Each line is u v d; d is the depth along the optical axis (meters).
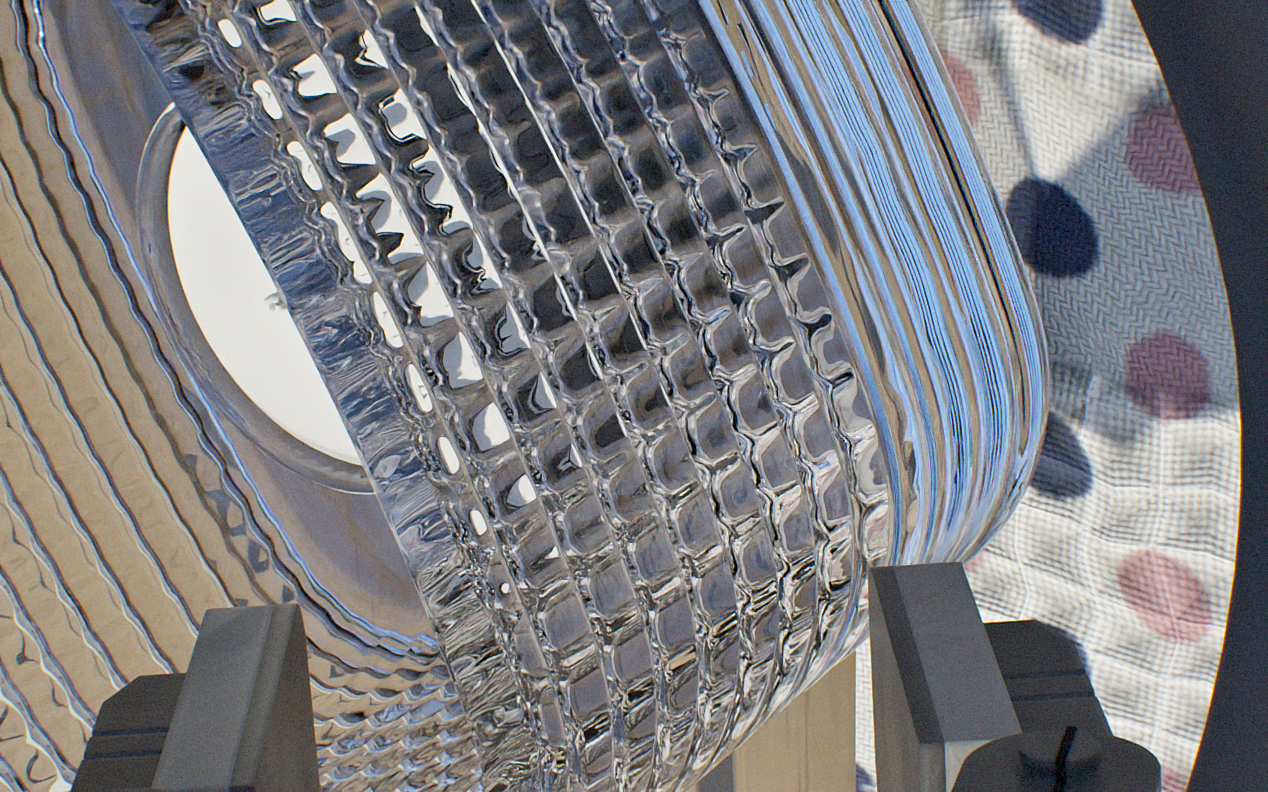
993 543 0.273
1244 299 0.066
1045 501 0.268
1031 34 0.250
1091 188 0.253
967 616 0.225
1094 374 0.260
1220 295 0.250
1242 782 0.068
